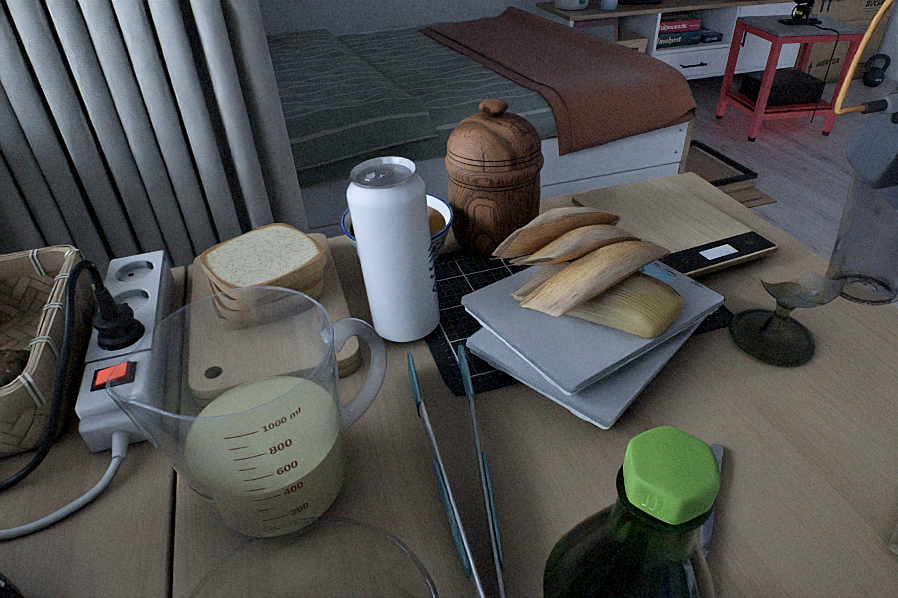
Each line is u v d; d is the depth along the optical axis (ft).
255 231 1.965
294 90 5.924
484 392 1.659
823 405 1.578
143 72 2.984
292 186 3.785
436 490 1.404
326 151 5.191
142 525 1.342
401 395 1.658
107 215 3.331
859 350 1.748
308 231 4.071
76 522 1.349
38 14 2.699
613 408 1.505
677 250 2.092
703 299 1.754
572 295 1.561
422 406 1.524
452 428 1.557
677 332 1.688
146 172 3.281
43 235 3.530
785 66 10.759
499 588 1.143
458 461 1.471
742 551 1.252
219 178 3.415
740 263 2.114
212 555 1.280
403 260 1.625
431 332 1.866
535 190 2.094
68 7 2.719
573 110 5.770
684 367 1.715
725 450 1.470
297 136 5.121
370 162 1.633
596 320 1.641
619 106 5.906
